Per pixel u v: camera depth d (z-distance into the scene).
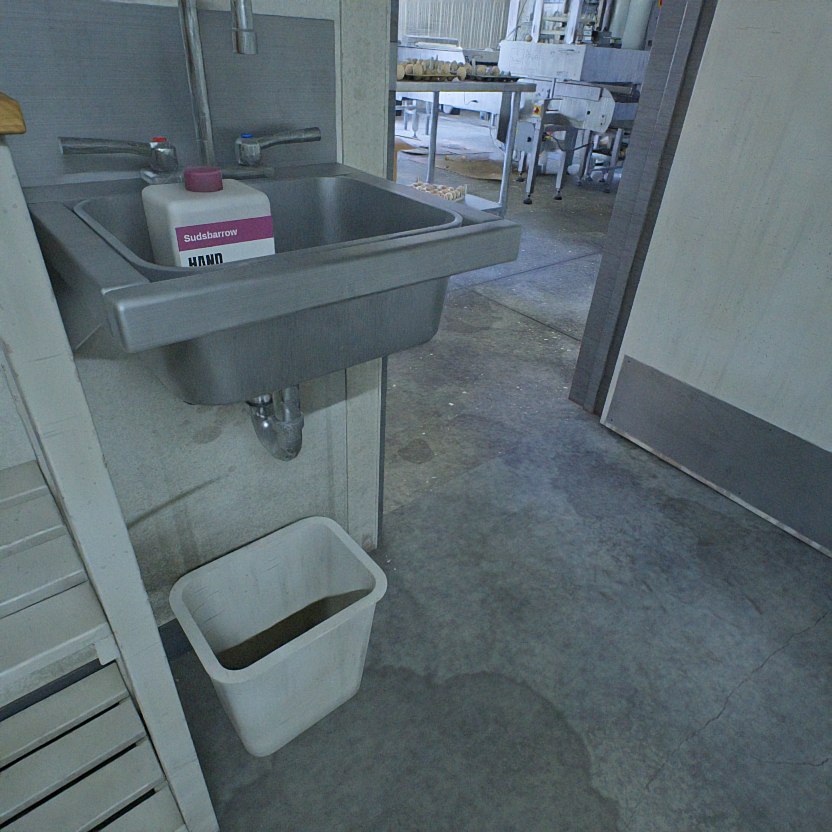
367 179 0.744
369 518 1.289
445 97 5.008
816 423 1.342
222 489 0.986
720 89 1.290
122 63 0.615
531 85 2.836
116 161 0.653
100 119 0.626
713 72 1.291
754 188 1.296
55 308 0.397
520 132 4.388
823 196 1.199
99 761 0.868
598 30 3.911
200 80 0.630
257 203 0.513
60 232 0.491
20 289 0.378
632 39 4.403
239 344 0.492
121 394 0.794
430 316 0.634
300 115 0.765
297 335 0.528
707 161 1.358
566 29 4.000
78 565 0.606
